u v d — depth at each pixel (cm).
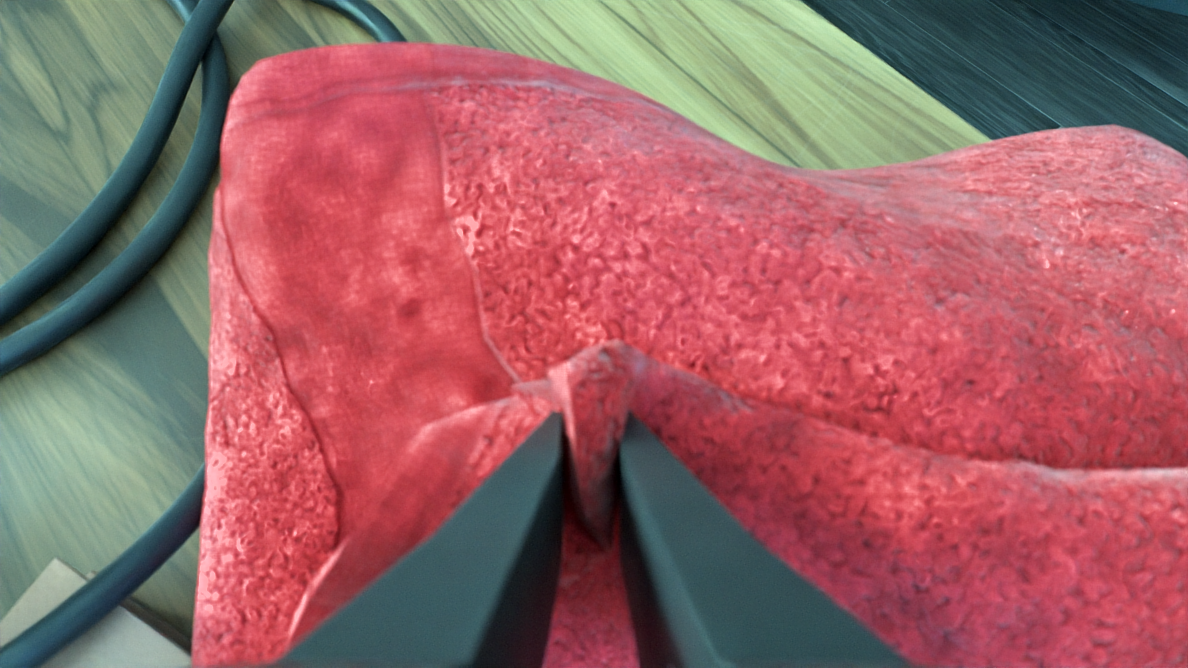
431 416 15.7
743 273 13.4
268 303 15.7
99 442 19.9
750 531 12.2
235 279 15.9
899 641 11.8
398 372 15.5
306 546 15.8
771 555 8.6
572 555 12.3
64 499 19.3
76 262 21.9
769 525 12.1
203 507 16.6
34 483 19.5
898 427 12.5
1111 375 12.8
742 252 13.6
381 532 12.1
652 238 13.9
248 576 15.5
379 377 15.7
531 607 9.7
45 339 20.5
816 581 12.0
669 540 8.9
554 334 14.4
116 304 21.6
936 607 11.5
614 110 16.1
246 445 16.5
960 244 14.3
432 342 15.1
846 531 11.7
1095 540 11.2
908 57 123.7
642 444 11.2
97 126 24.3
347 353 15.6
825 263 13.5
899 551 11.5
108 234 22.5
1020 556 11.2
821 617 7.6
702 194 14.3
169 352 20.9
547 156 14.8
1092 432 12.6
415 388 15.6
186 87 23.7
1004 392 12.4
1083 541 11.2
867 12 128.1
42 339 20.5
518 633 9.0
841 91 23.6
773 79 23.9
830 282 13.3
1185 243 14.8
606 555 12.1
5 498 19.4
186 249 22.2
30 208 23.1
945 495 11.5
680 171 14.8
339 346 15.6
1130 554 11.2
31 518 19.1
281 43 25.4
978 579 11.3
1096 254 14.5
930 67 122.7
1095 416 12.6
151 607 18.1
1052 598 11.3
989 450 12.4
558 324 14.3
